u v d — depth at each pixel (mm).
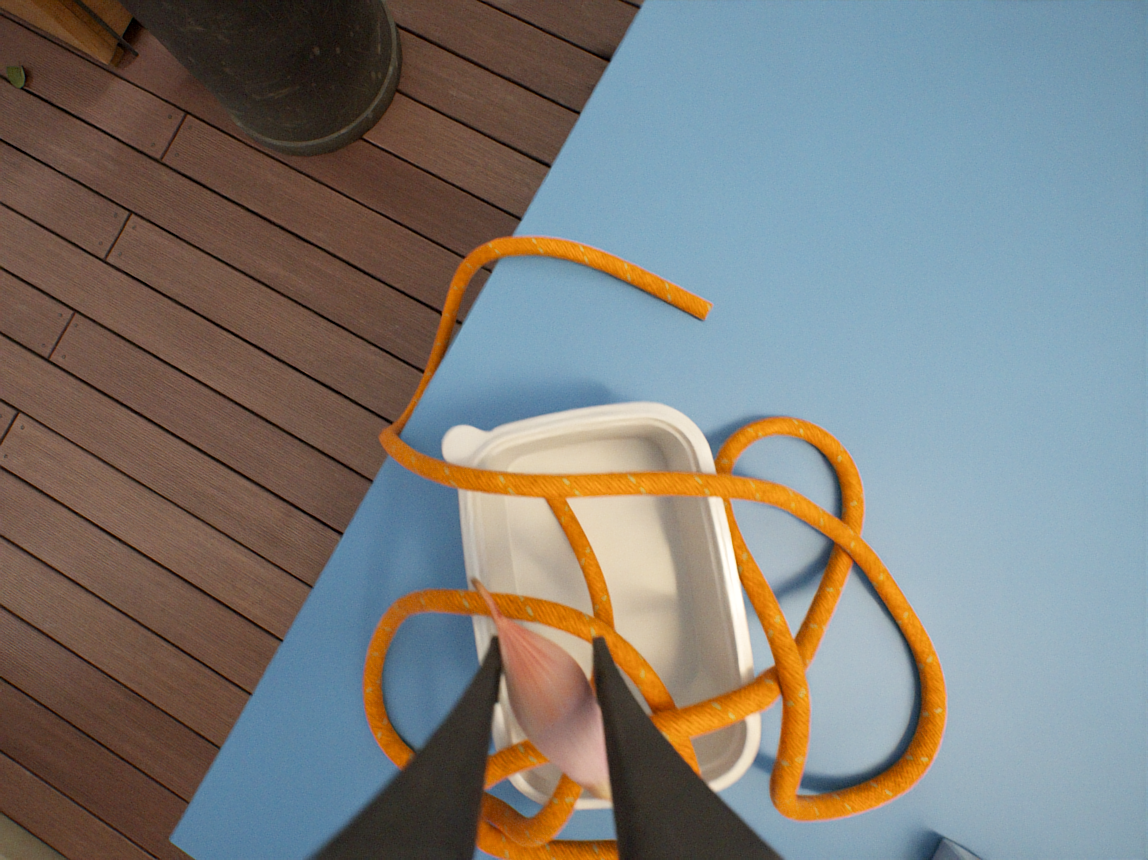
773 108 286
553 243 273
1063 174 271
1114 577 259
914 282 275
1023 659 260
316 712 288
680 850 88
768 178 284
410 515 290
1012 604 262
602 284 288
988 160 275
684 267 285
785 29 288
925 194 277
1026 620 261
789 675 195
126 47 1083
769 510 274
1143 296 265
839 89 283
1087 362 266
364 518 292
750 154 285
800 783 266
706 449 216
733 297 282
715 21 291
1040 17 277
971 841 258
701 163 287
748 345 280
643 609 276
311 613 292
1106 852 253
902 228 277
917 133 279
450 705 283
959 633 263
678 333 283
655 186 289
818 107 284
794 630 270
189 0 719
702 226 286
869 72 283
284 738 289
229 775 291
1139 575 258
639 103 292
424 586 287
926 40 281
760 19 289
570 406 286
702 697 254
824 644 268
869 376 274
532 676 143
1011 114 275
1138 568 258
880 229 278
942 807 260
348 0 858
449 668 284
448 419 291
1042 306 269
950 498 267
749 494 207
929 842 259
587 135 294
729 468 249
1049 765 257
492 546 240
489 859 276
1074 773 256
